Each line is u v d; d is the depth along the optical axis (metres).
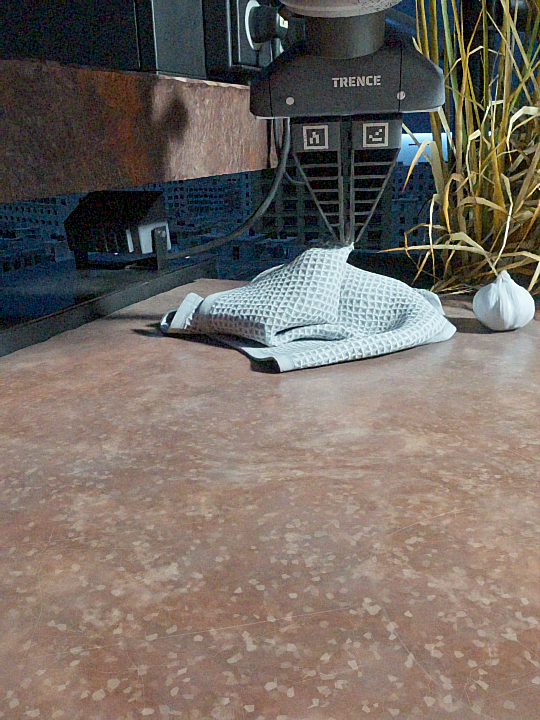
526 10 0.873
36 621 0.249
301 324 0.557
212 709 0.209
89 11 0.659
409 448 0.377
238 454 0.376
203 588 0.265
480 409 0.428
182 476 0.353
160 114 0.573
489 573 0.269
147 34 0.643
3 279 0.773
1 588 0.268
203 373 0.507
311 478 0.347
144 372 0.512
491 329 0.595
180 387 0.479
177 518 0.314
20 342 0.585
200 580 0.270
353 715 0.205
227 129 0.684
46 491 0.341
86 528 0.308
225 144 0.682
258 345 0.562
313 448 0.381
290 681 0.219
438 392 0.457
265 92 0.476
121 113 0.519
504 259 0.731
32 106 0.437
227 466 0.362
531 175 0.653
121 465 0.367
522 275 0.759
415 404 0.438
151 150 0.566
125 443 0.393
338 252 0.563
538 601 0.252
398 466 0.357
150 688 0.217
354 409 0.433
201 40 0.719
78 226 0.801
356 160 0.511
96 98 0.489
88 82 0.481
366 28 0.433
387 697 0.211
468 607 0.250
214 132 0.661
